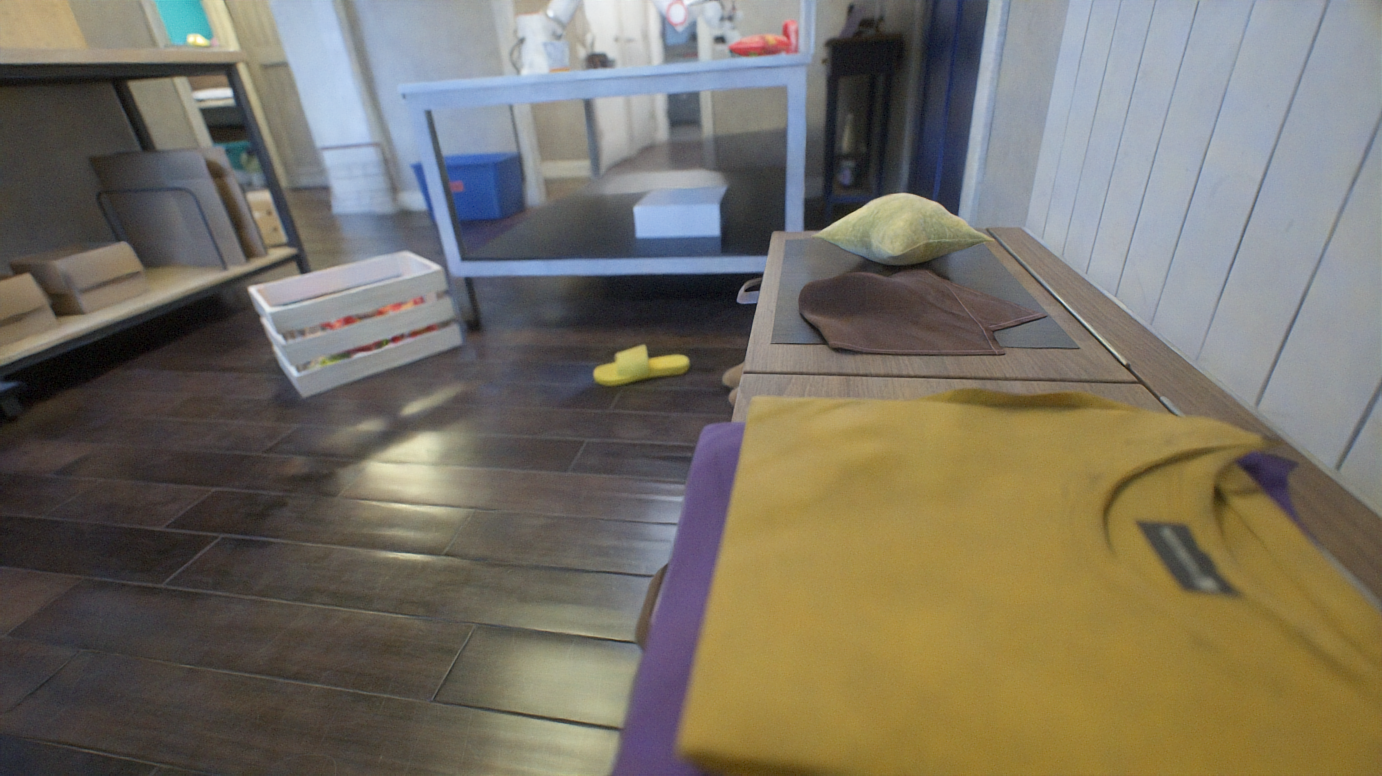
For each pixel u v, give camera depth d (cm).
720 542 31.3
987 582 25.2
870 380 56.1
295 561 106.0
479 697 80.1
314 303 158.6
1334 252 40.9
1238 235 50.0
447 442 138.0
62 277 181.7
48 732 79.8
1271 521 27.8
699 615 26.9
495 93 166.6
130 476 134.3
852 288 68.8
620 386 156.9
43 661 90.3
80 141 226.0
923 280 72.2
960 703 20.3
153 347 205.6
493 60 352.3
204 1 478.9
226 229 224.2
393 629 91.2
